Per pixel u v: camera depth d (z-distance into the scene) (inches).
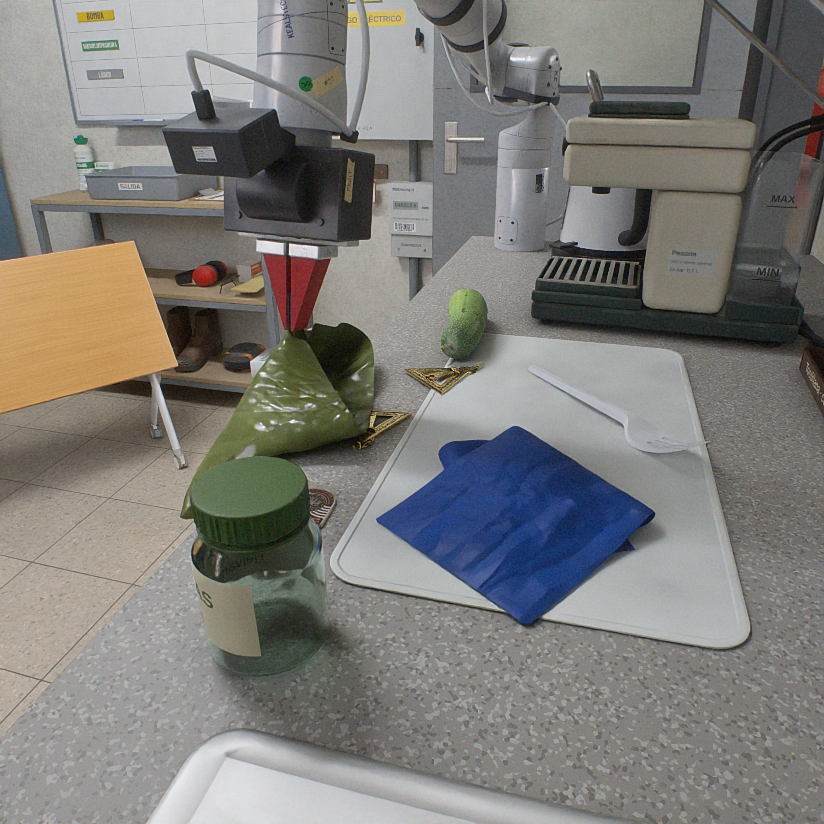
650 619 14.13
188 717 12.04
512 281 39.16
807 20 71.12
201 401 108.30
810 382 24.86
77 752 11.35
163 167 102.61
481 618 14.33
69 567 70.52
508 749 11.43
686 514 17.61
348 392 24.51
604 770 11.04
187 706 12.26
